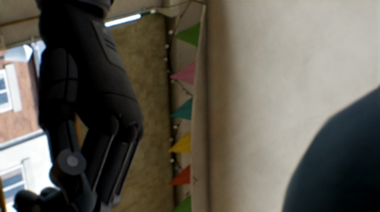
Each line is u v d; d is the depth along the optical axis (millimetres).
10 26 2026
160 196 2847
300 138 2321
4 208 1824
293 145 2367
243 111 2566
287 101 2316
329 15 2015
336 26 2005
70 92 415
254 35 2356
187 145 2654
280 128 2400
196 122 2765
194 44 2467
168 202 2900
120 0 2265
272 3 2219
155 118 2650
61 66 422
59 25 443
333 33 2025
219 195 2934
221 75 2616
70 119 409
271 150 2491
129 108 436
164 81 2609
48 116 404
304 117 2266
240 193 2778
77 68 426
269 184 2574
